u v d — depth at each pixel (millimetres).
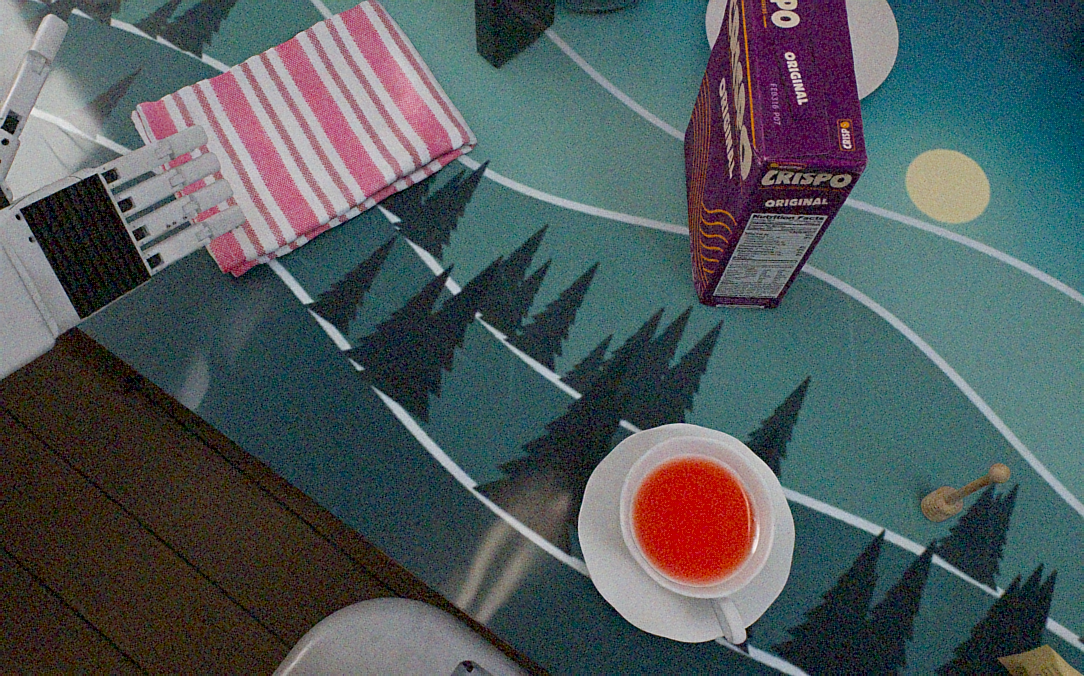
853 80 597
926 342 766
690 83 850
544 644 676
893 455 731
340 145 806
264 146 804
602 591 671
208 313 761
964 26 879
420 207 800
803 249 679
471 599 686
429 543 700
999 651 681
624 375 750
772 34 608
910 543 708
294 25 863
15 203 579
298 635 1414
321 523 1474
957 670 676
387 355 752
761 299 756
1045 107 849
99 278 611
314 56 832
